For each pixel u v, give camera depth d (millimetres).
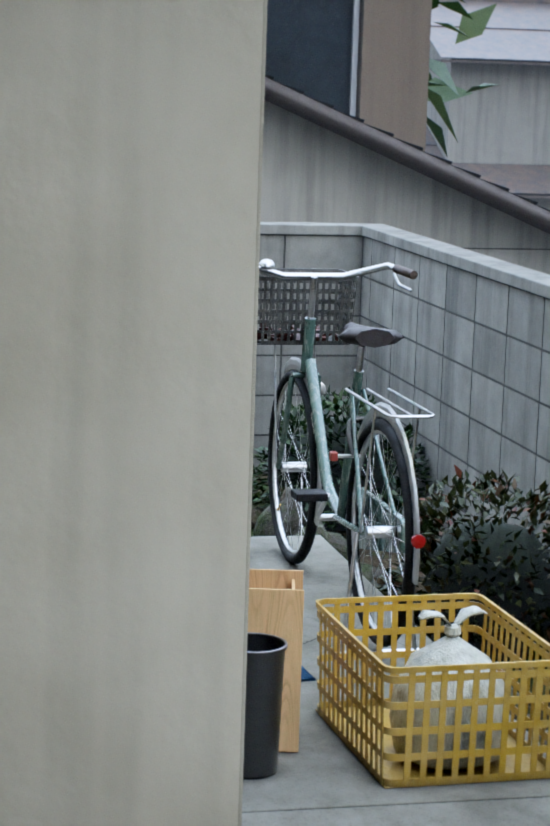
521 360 7835
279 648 4786
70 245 1538
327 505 8868
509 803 4729
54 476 1566
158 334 1565
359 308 10099
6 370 1544
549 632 6932
